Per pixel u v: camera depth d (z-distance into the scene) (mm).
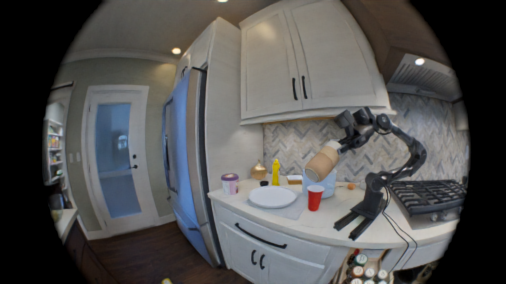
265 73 782
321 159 307
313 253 351
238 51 898
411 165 220
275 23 656
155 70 1228
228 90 857
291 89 674
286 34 619
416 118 336
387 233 196
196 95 706
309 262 373
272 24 673
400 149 470
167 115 1010
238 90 938
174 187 1003
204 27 946
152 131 1365
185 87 674
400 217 220
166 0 322
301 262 383
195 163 728
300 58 603
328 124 831
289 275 428
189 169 694
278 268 471
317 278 324
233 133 920
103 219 588
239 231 621
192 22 801
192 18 736
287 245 425
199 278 664
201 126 753
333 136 816
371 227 267
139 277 359
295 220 437
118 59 648
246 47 863
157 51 1080
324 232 333
